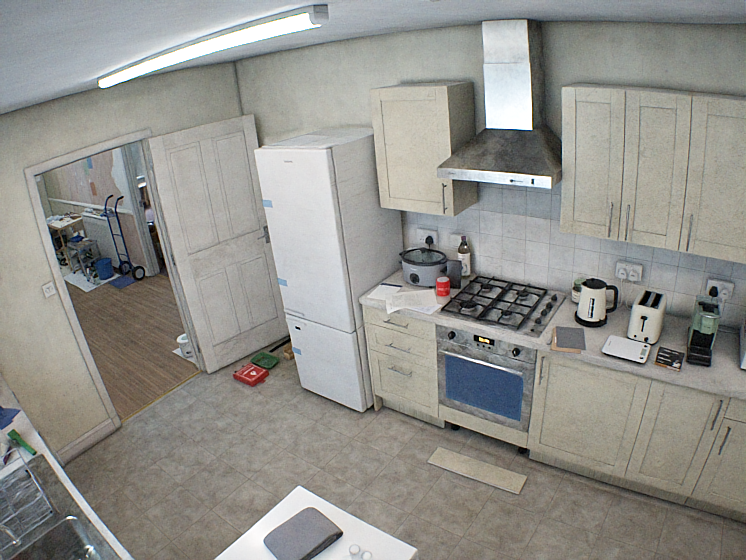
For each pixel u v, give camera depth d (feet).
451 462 9.351
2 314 8.304
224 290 12.750
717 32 5.670
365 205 9.550
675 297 7.757
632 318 7.249
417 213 10.529
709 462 6.522
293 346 11.436
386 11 5.023
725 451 6.304
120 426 11.131
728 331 7.114
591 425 7.767
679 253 7.433
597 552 6.921
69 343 9.775
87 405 10.334
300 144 9.128
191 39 4.815
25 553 4.498
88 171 20.754
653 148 6.225
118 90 9.572
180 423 11.217
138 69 5.787
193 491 9.168
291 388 12.224
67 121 8.757
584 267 8.684
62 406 9.760
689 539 6.670
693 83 6.215
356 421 10.870
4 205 7.982
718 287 7.077
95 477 9.482
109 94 9.416
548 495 8.272
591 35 6.893
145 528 8.219
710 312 6.479
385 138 9.027
